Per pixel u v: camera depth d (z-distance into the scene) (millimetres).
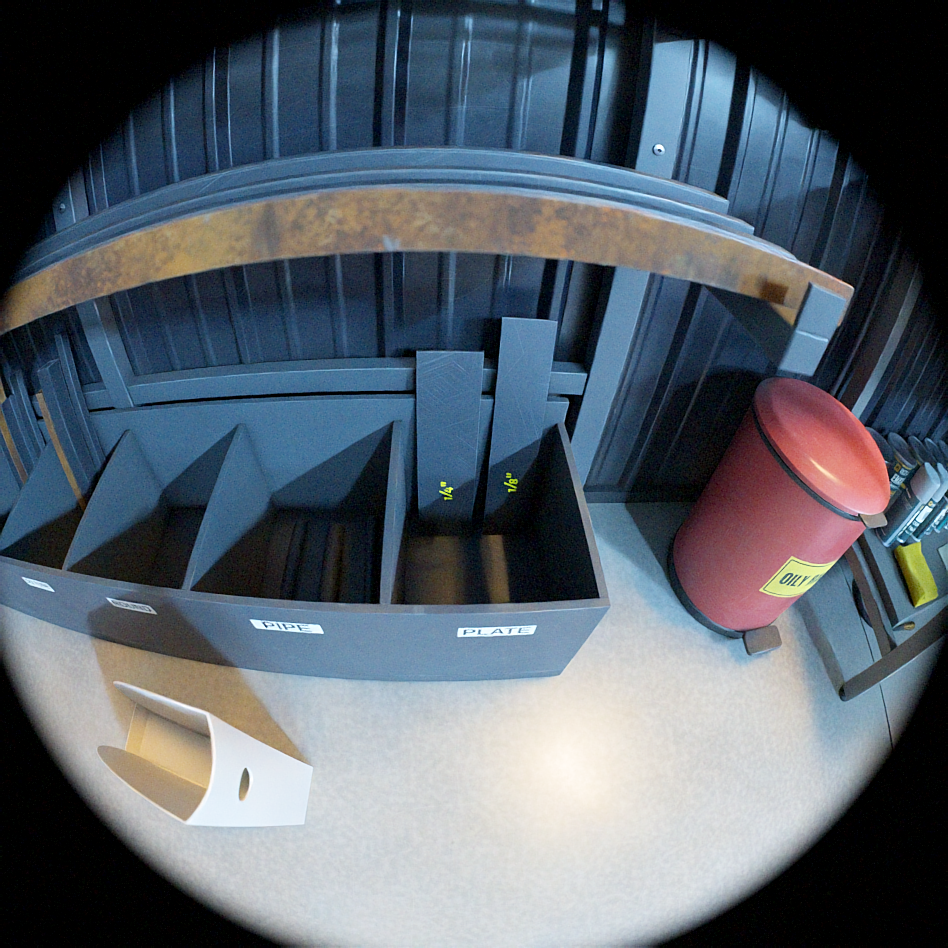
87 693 534
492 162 360
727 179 435
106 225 302
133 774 290
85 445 630
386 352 645
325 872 432
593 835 497
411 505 822
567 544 632
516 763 583
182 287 534
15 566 422
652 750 591
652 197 332
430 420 661
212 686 612
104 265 197
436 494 747
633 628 744
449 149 347
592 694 662
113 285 210
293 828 475
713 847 453
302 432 678
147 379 602
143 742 507
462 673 636
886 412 773
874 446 507
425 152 348
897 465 675
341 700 633
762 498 554
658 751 589
